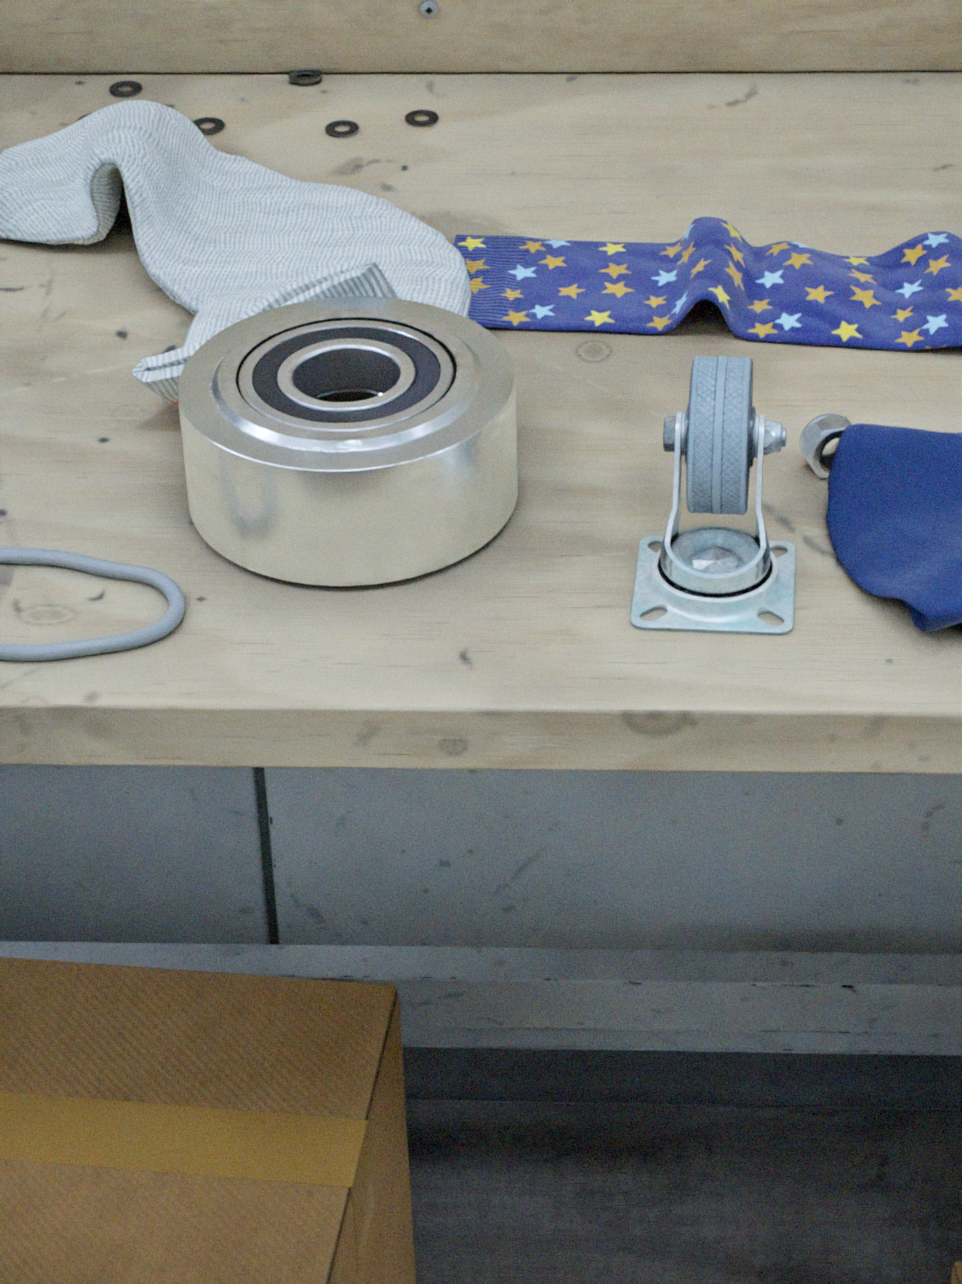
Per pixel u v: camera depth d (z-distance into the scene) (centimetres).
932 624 93.6
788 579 97.2
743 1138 196.9
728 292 110.1
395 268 112.5
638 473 102.7
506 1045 197.2
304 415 97.1
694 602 95.3
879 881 187.5
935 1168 194.4
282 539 96.7
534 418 105.8
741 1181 193.9
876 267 113.2
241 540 97.7
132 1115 160.5
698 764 93.3
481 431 96.5
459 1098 200.1
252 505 96.5
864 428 100.1
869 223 116.6
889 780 182.9
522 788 184.6
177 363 104.0
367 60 127.8
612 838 186.6
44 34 127.8
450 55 127.5
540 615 96.2
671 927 190.6
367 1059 163.5
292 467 94.9
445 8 126.3
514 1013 183.2
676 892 188.9
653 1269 188.1
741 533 97.1
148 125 116.3
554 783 184.2
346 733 93.2
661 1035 196.0
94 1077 162.9
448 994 182.5
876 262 113.5
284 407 97.5
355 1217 157.7
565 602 96.7
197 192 116.8
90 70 128.7
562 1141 197.1
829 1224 190.7
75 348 110.4
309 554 96.7
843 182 119.4
